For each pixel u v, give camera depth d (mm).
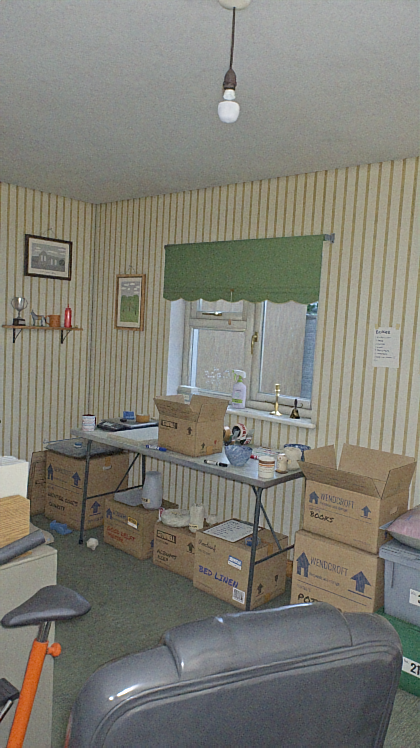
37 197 4213
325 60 1930
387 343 3045
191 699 727
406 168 2948
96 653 2583
